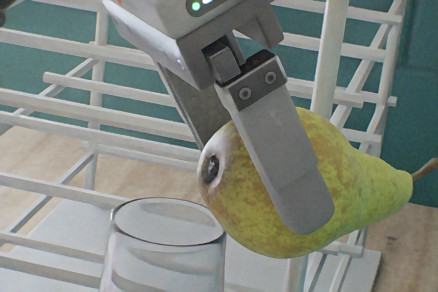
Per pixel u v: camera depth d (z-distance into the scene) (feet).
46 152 3.852
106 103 5.012
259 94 1.294
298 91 2.178
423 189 4.787
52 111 1.948
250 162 1.423
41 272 2.047
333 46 1.794
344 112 2.137
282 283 3.130
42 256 3.121
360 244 3.310
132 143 2.659
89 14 4.905
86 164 3.367
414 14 4.575
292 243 1.449
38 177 3.655
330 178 1.436
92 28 4.921
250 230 1.445
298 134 1.335
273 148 1.327
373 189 1.525
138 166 3.829
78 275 2.036
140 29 1.368
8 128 2.734
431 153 4.732
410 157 4.759
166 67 1.362
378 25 4.623
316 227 1.392
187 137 1.903
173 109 4.946
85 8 2.588
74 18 4.927
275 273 3.180
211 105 1.549
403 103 4.696
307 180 1.365
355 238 3.075
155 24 1.275
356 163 1.491
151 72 4.918
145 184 3.697
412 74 4.651
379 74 4.683
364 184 1.502
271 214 1.423
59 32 4.963
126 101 4.986
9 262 2.059
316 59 4.727
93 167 3.443
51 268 2.046
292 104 1.320
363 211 1.513
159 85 4.927
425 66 4.628
